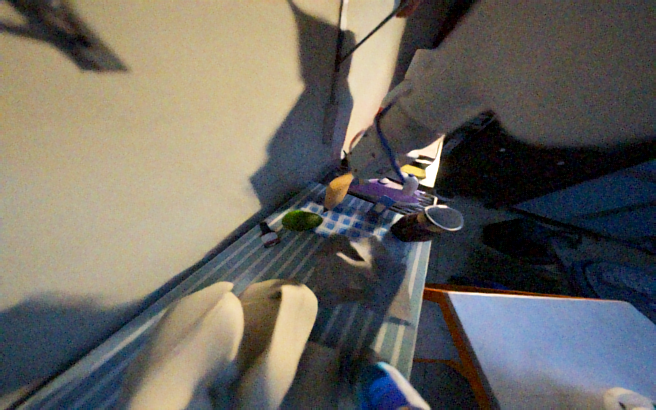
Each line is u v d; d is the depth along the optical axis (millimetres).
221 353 155
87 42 85
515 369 217
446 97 106
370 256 285
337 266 289
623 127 55
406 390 139
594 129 60
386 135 162
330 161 557
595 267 650
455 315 263
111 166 125
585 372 221
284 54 186
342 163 650
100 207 134
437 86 105
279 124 247
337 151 554
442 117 118
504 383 206
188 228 223
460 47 89
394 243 343
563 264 702
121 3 89
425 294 338
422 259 326
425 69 110
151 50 107
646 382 219
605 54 52
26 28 75
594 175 1031
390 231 371
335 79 285
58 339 170
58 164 104
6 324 130
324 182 529
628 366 230
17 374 158
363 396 148
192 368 144
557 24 60
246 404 134
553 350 236
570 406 196
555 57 62
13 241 108
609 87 52
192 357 146
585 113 58
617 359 234
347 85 343
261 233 339
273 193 361
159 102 125
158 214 177
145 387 126
